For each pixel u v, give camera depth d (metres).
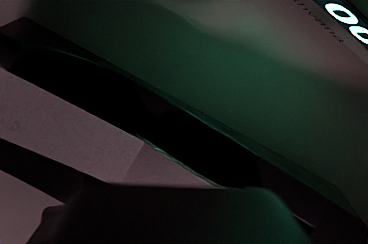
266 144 0.274
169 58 0.245
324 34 0.270
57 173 0.205
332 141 0.287
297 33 0.264
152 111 0.213
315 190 0.229
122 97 0.208
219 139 0.220
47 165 0.202
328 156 0.289
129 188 0.060
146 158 0.202
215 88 0.257
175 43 0.244
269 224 0.053
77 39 0.228
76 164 0.193
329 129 0.285
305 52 0.269
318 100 0.278
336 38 0.256
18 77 0.166
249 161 0.223
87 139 0.192
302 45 0.267
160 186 0.062
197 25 0.245
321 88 0.277
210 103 0.258
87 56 0.198
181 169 0.199
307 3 0.237
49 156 0.185
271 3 0.255
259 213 0.056
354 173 0.298
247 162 0.223
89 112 0.204
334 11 0.221
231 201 0.059
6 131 0.171
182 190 0.061
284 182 0.227
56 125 0.182
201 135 0.218
